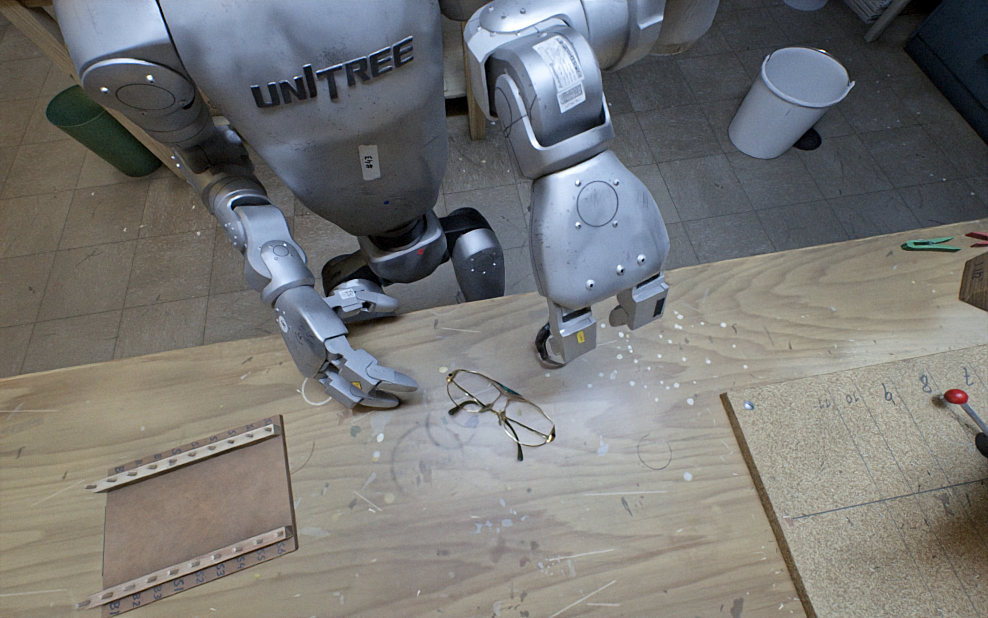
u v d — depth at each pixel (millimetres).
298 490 442
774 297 528
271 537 401
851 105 1762
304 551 419
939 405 454
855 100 1774
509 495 438
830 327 511
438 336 511
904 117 1731
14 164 1677
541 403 477
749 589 402
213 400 482
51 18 1105
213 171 432
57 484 447
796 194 1575
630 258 235
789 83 1594
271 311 1400
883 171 1616
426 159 443
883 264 546
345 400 426
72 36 272
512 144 226
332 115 337
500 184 1610
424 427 467
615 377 488
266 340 511
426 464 451
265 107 316
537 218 230
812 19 1997
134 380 493
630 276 238
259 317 1392
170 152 1498
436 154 451
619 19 233
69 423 473
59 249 1509
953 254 551
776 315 518
